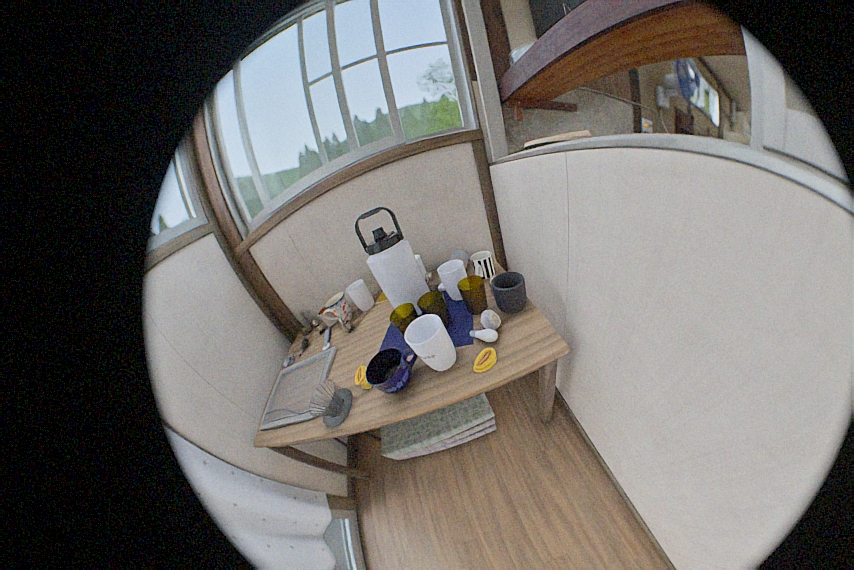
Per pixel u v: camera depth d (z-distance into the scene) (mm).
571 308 531
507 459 746
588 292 426
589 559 312
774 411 69
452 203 739
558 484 617
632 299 300
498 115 559
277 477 233
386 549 348
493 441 825
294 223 466
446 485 657
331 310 595
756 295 99
